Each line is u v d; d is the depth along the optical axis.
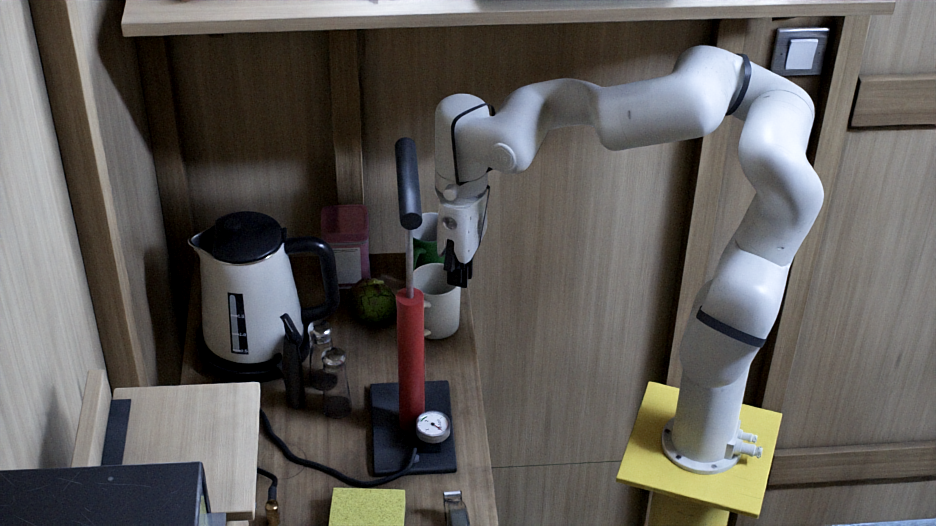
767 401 2.661
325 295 2.098
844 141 2.324
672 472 2.069
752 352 1.824
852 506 2.957
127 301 1.682
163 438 1.408
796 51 2.176
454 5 1.732
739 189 2.369
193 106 2.177
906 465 2.854
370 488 1.930
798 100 1.761
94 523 0.988
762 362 2.646
